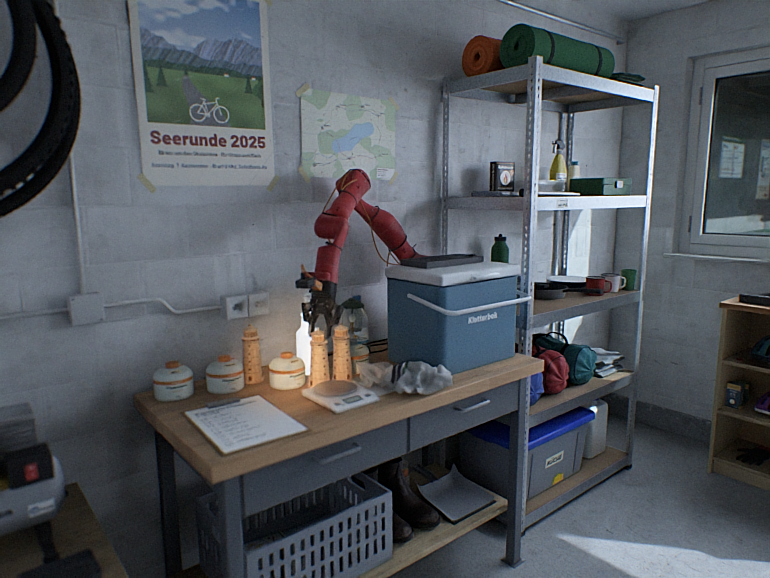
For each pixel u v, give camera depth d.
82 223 1.511
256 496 1.315
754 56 2.748
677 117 2.973
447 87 2.240
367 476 1.796
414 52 2.168
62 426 1.542
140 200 1.596
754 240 2.831
